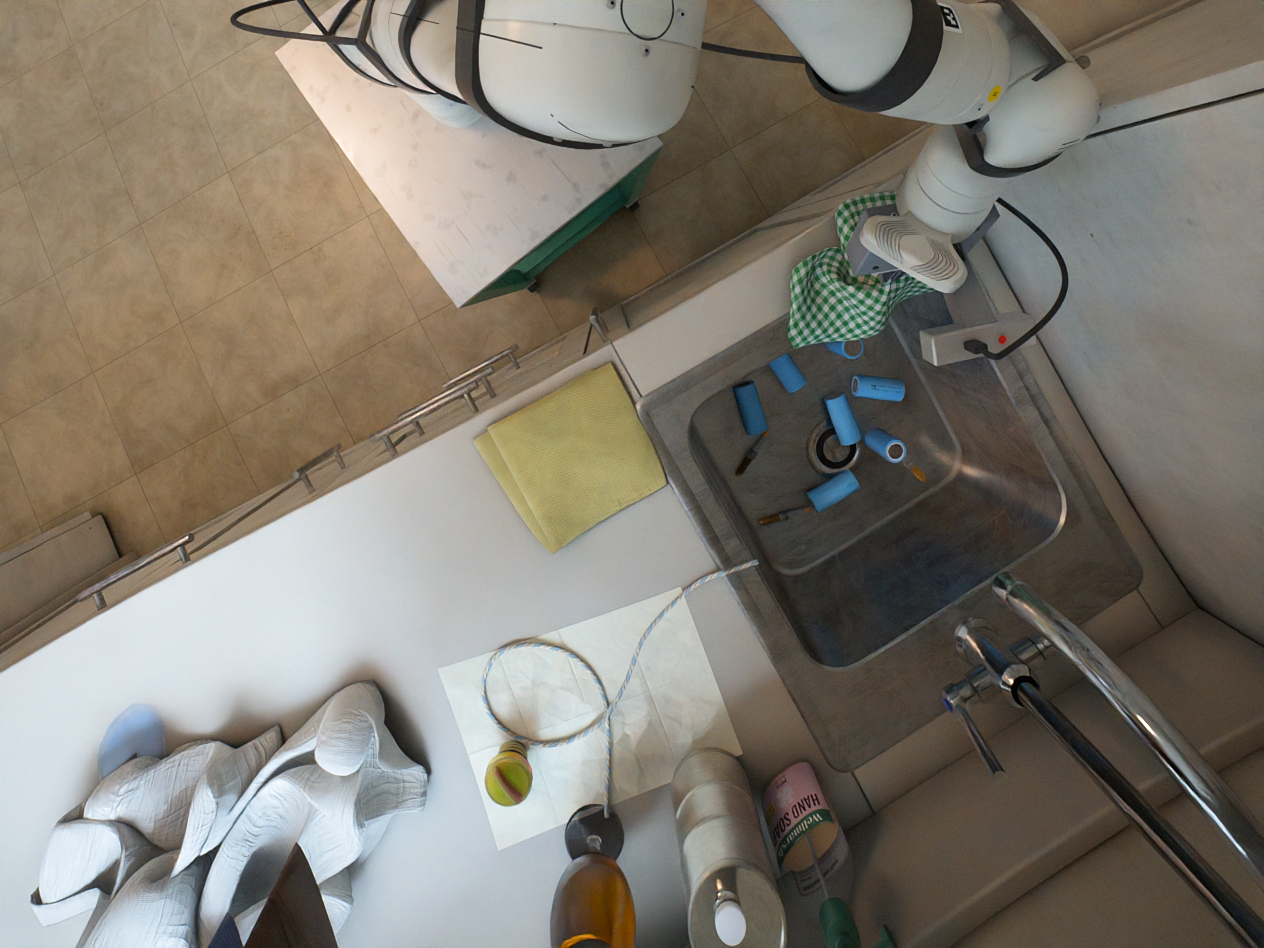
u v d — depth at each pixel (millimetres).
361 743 614
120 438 1577
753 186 1656
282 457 1570
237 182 1670
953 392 834
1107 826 554
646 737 656
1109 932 514
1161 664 634
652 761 652
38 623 1198
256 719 661
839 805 644
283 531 691
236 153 1681
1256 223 401
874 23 278
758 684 663
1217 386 497
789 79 1694
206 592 681
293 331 1615
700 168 1664
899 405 896
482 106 225
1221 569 607
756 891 525
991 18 335
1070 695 649
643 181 1217
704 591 679
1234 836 339
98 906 604
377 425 1581
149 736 660
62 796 654
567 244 1435
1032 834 564
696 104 1687
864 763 647
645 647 670
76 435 1578
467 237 865
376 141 884
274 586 682
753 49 1706
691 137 1675
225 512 1550
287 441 1575
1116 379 614
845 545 868
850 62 295
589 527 686
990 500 790
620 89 209
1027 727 642
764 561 818
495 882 637
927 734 653
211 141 1687
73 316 1623
